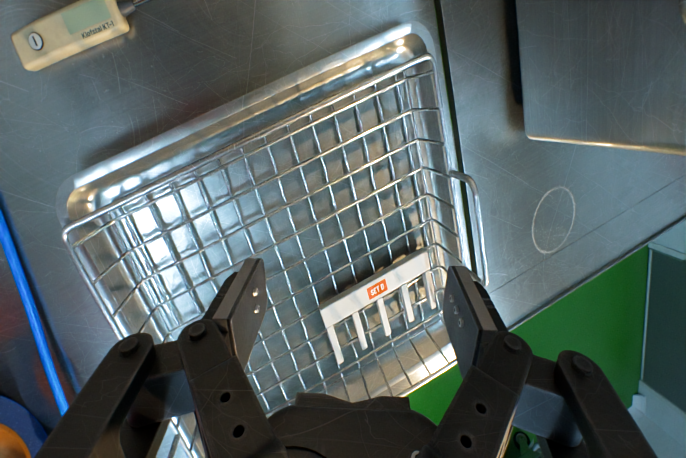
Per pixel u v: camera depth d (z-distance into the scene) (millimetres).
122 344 86
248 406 68
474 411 68
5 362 306
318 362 401
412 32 307
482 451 61
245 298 113
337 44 315
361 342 386
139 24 269
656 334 1942
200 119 278
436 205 388
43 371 318
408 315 394
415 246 396
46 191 281
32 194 279
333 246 367
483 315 104
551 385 87
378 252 384
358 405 77
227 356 86
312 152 334
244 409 67
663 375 1974
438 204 386
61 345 317
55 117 269
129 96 280
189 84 290
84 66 266
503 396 71
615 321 1930
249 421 65
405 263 374
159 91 285
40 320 306
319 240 361
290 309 373
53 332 312
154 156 285
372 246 380
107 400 74
